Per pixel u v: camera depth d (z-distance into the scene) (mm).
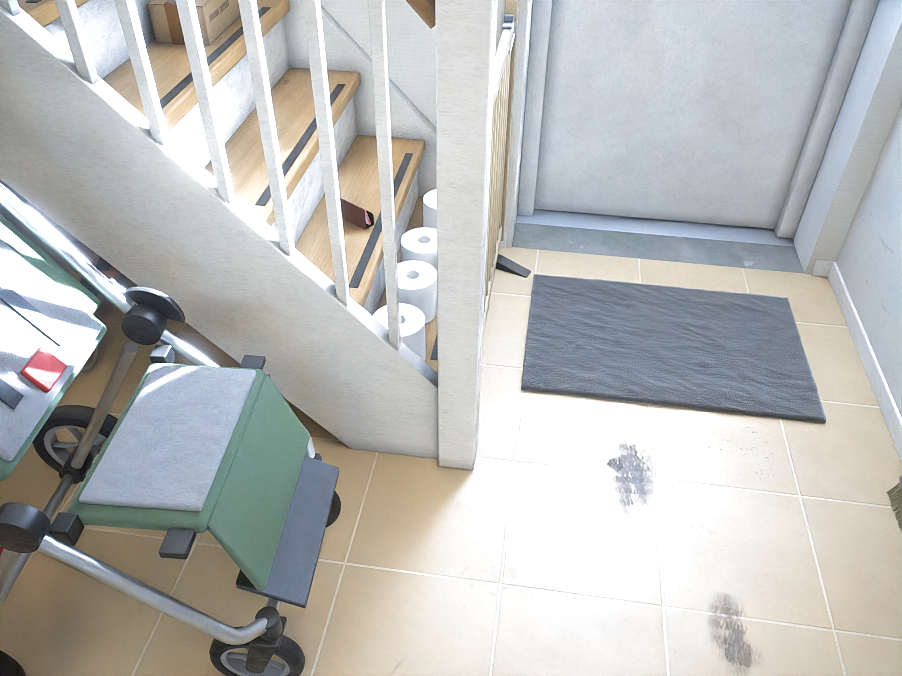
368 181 2056
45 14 1364
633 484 1757
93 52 1553
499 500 1717
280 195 1397
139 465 1153
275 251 1471
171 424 1219
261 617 1246
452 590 1542
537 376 2016
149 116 1330
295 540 1329
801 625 1493
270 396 1337
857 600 1535
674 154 2465
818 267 2382
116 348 2101
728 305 2261
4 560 1130
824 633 1480
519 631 1476
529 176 2543
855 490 1750
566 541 1635
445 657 1434
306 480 1426
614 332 2166
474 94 1184
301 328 1594
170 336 1386
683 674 1414
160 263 1534
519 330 2181
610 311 2241
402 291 1824
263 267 1501
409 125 2236
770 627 1488
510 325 2198
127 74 1613
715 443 1856
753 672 1418
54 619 1484
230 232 1457
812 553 1619
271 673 1372
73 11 1234
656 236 2573
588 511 1696
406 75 2184
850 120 2167
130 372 2027
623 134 2446
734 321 2212
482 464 1797
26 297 1175
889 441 1868
